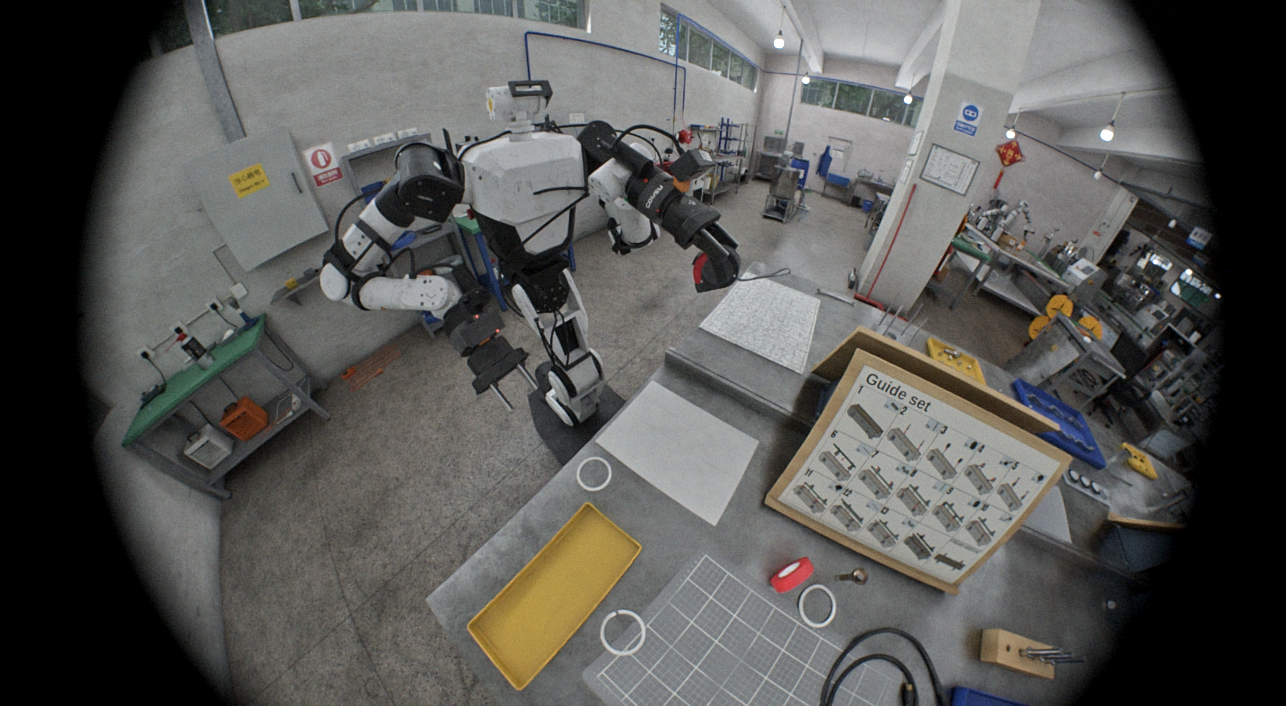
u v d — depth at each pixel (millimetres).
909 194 1765
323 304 1310
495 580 318
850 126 5160
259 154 618
